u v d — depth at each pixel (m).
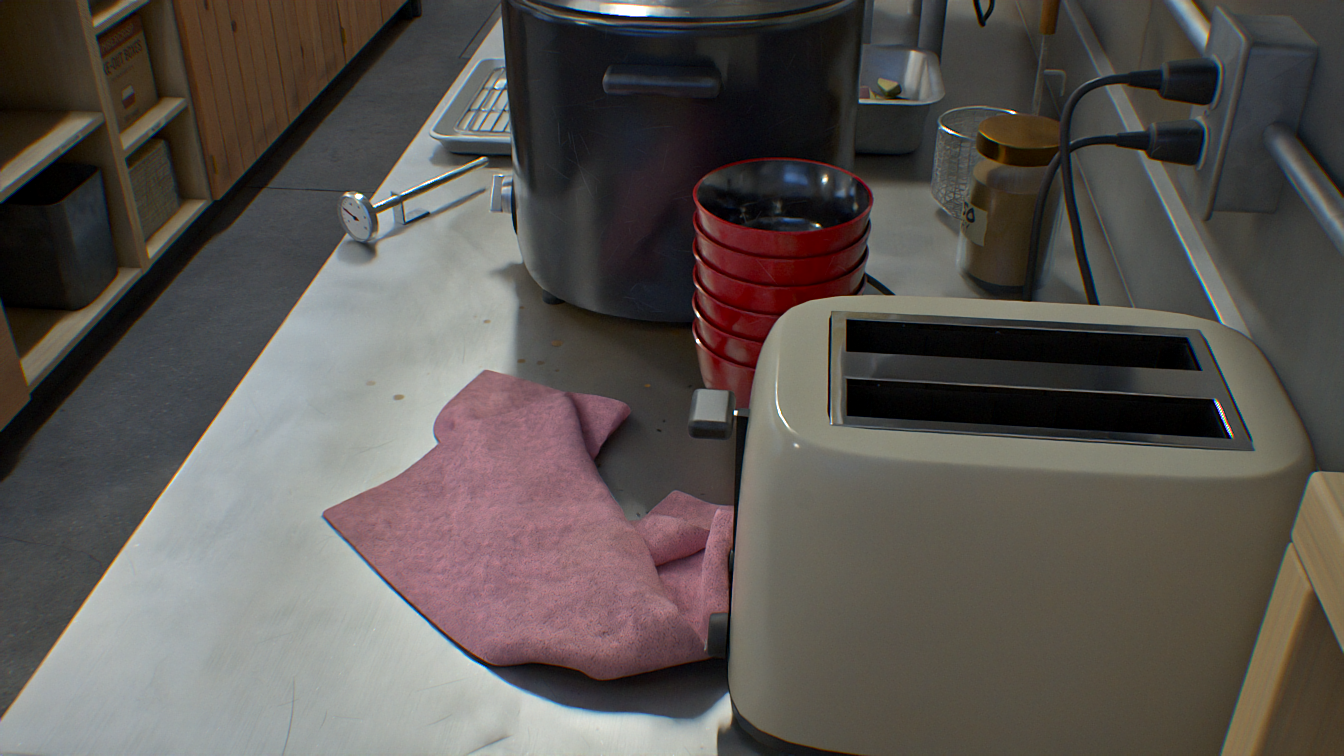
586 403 0.930
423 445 0.902
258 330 2.808
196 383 2.632
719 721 0.690
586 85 0.927
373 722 0.690
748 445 0.618
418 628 0.750
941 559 0.581
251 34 3.261
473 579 0.767
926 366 0.627
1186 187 0.834
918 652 0.610
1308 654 0.298
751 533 0.614
